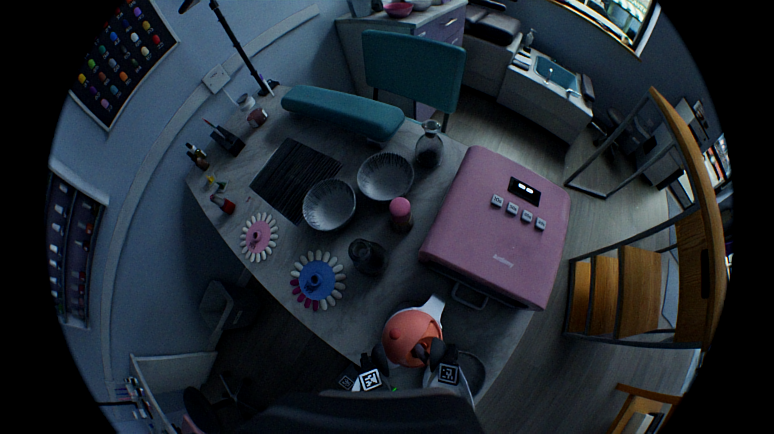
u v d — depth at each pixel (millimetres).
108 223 268
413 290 362
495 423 740
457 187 304
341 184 409
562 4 685
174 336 670
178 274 664
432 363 170
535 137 1315
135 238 406
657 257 478
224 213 463
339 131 498
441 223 289
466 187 298
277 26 520
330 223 413
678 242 223
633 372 551
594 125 1228
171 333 647
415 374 311
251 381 947
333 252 399
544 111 1163
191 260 726
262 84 587
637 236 469
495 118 1398
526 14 1011
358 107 421
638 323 414
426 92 684
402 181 424
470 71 1327
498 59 1089
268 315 1098
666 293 661
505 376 850
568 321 853
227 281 1013
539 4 829
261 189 476
